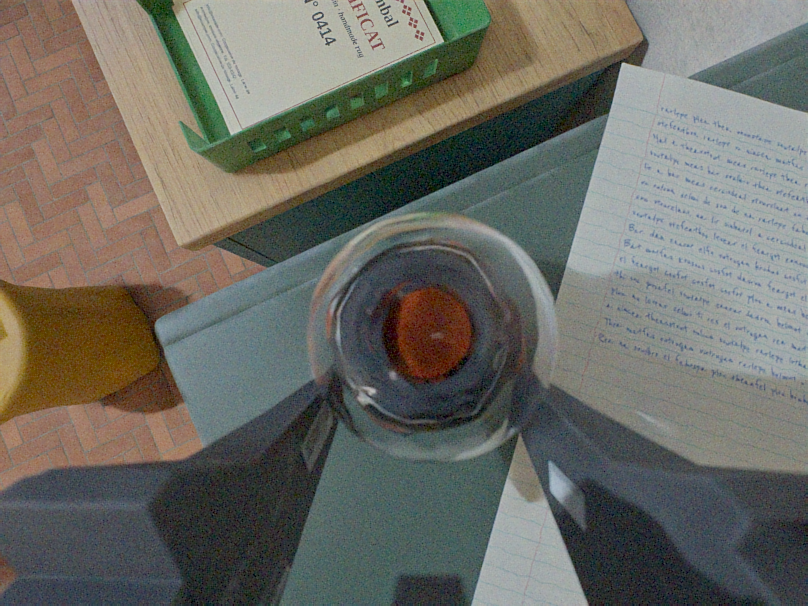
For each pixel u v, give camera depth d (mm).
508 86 319
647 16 329
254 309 164
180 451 1069
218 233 315
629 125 171
